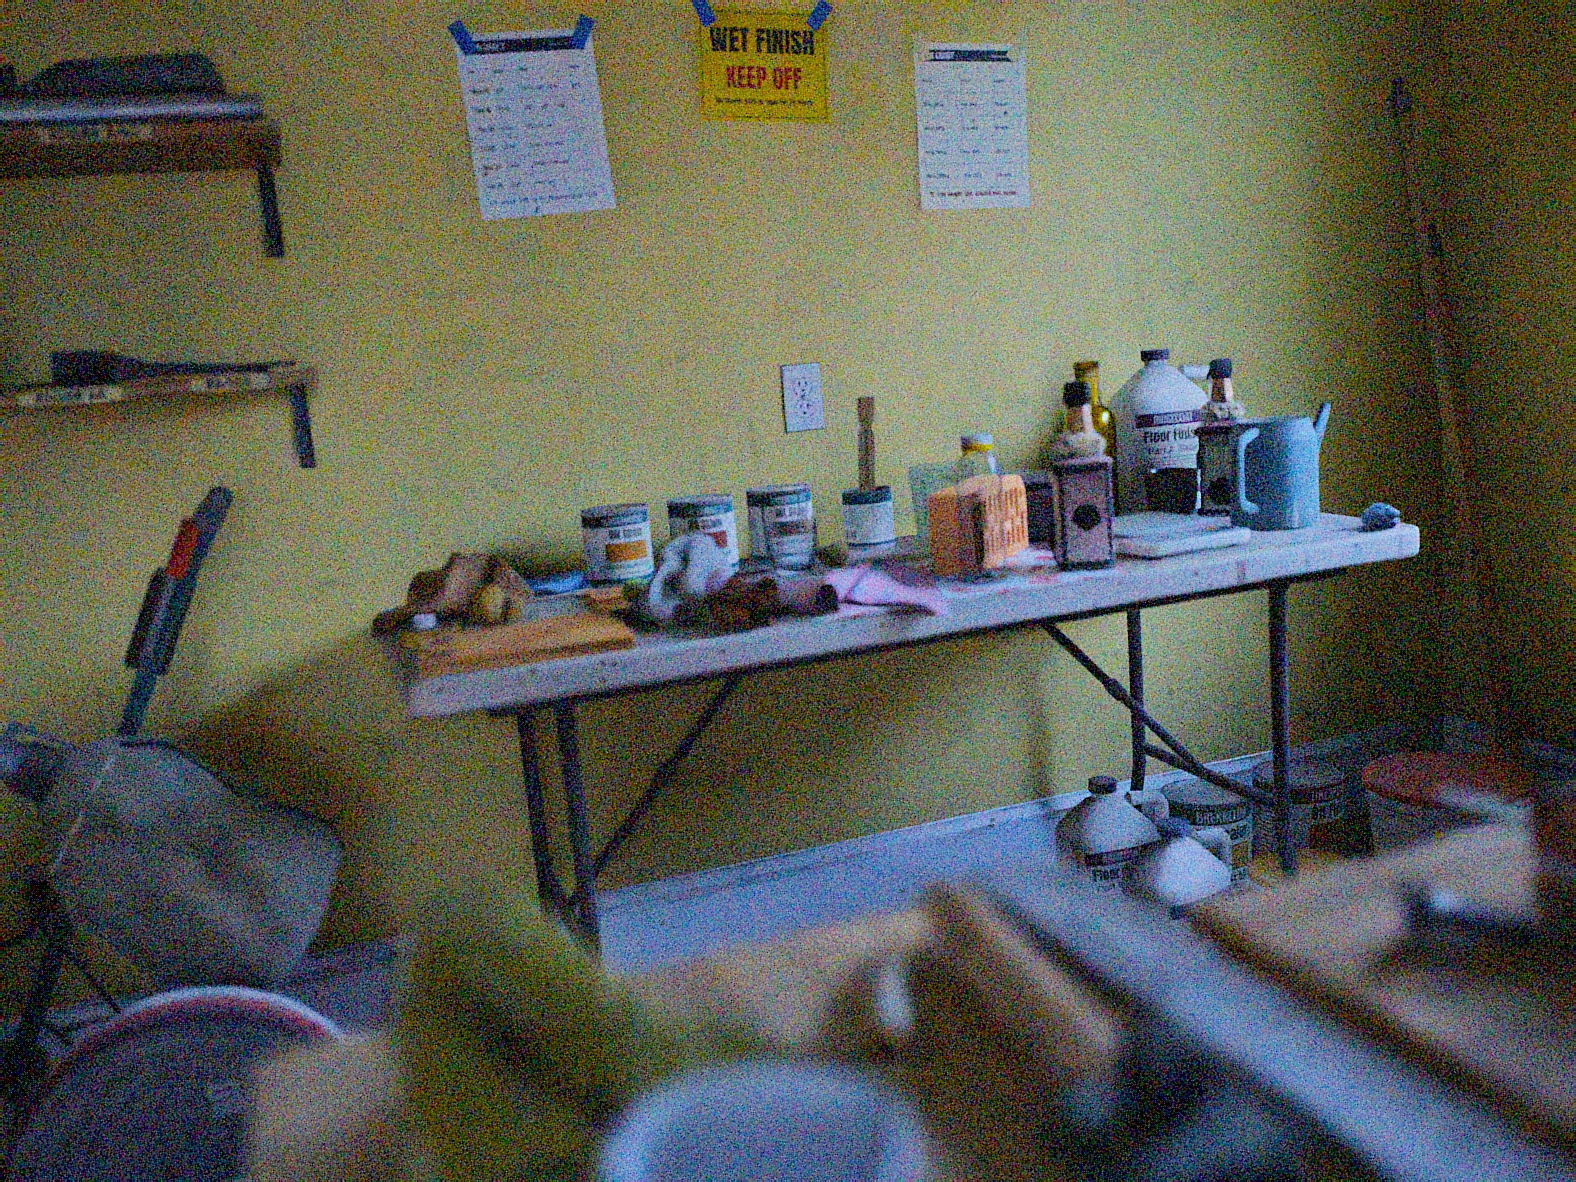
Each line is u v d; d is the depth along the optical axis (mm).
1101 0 2503
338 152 2117
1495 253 2714
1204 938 709
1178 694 2775
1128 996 614
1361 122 2726
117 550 2093
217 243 2079
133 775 1660
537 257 2237
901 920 729
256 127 1803
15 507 2039
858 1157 460
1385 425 2851
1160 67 2562
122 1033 1565
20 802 2098
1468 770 2451
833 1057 597
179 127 1773
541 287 2246
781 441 2420
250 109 1808
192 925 1671
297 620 2194
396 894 2308
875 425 2475
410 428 2209
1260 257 2693
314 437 2163
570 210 2241
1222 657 2798
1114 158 2557
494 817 2345
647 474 2349
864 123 2388
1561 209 2563
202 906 1673
